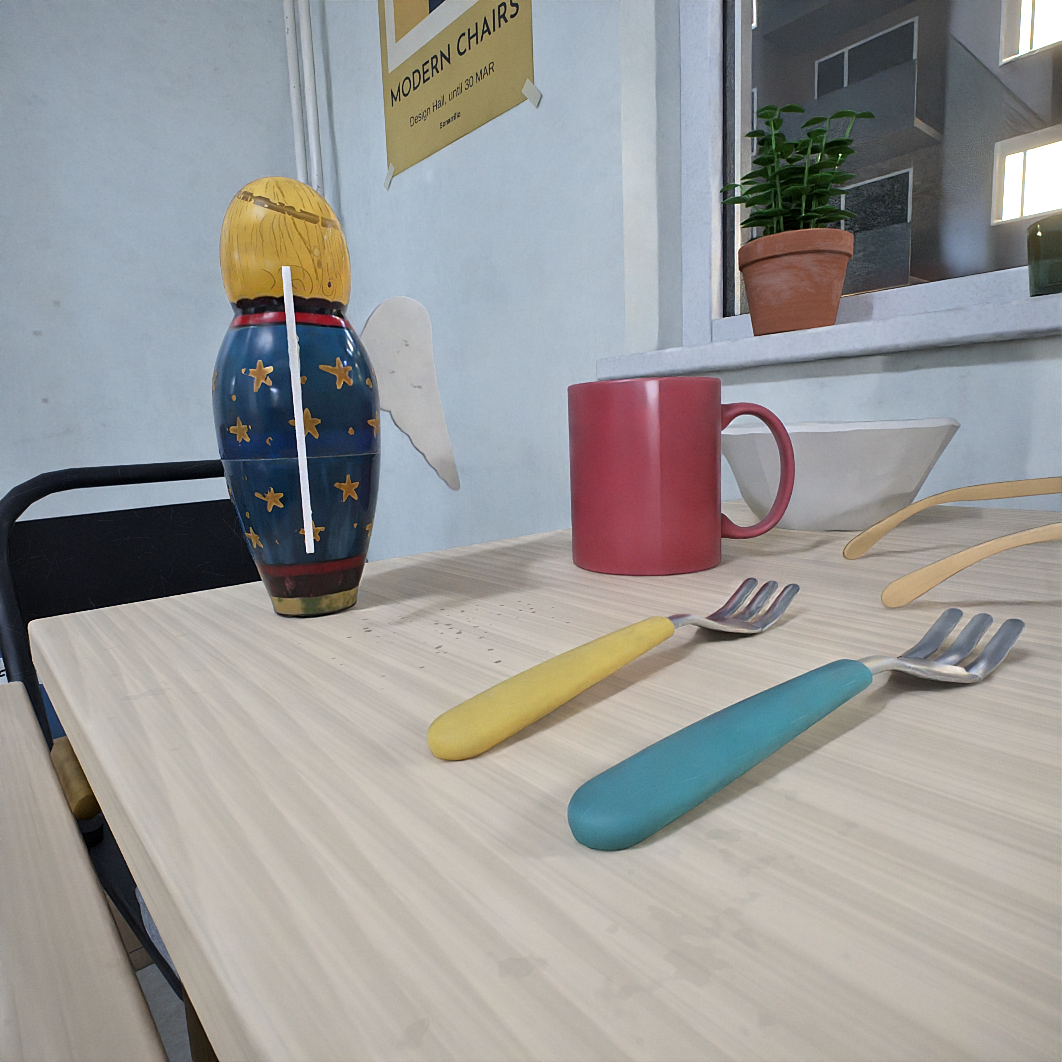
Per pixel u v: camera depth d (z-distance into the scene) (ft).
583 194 3.078
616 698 0.630
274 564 0.923
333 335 0.899
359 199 4.566
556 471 3.433
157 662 0.786
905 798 0.447
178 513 2.627
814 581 1.048
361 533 0.960
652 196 3.035
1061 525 0.773
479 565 1.278
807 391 2.407
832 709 0.521
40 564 2.270
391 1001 0.303
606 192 2.978
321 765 0.524
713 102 3.002
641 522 1.111
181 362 4.530
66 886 0.527
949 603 0.898
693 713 0.591
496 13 3.354
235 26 4.581
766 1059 0.269
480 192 3.616
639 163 2.964
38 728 0.831
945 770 0.480
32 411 4.033
